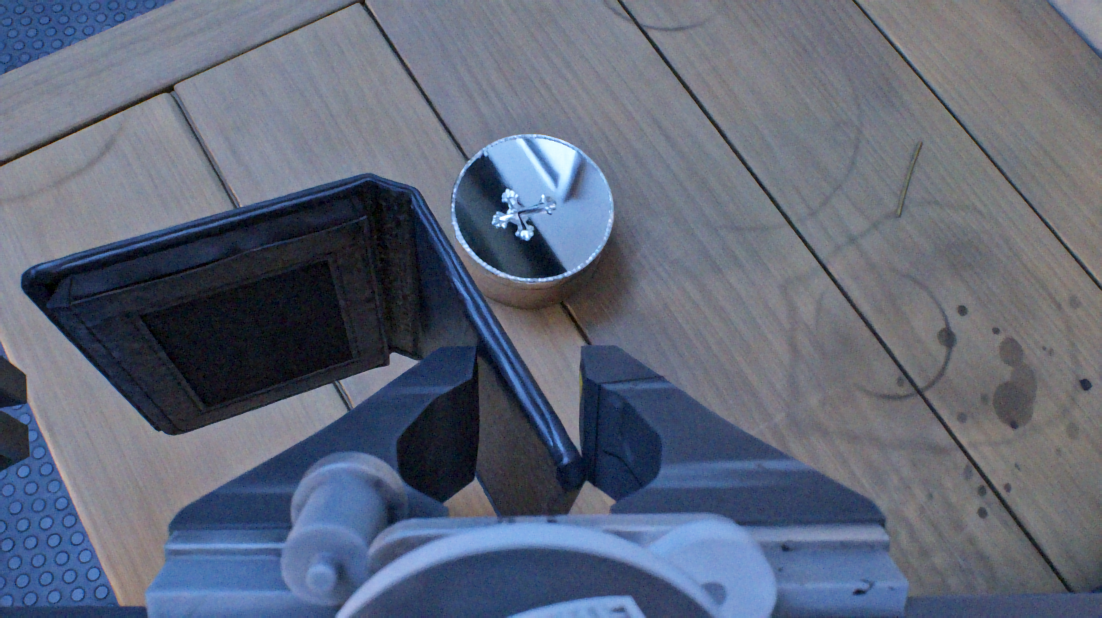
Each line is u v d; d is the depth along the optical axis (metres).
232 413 0.268
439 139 0.425
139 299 0.194
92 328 0.197
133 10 1.455
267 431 0.370
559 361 0.391
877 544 0.119
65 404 0.367
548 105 0.437
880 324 0.410
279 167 0.413
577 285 0.389
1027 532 0.382
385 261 0.234
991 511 0.383
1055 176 0.446
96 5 1.453
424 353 0.275
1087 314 0.420
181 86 0.424
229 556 0.117
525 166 0.380
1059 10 0.487
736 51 0.458
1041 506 0.385
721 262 0.414
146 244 0.185
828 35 0.466
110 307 0.193
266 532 0.120
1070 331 0.416
